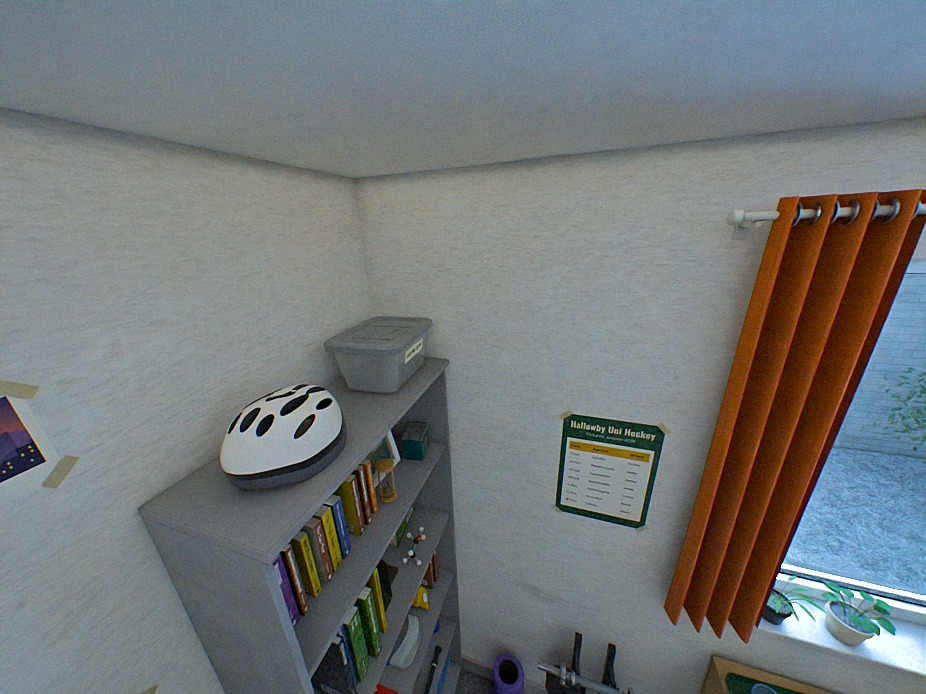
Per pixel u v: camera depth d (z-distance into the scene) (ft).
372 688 2.793
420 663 3.847
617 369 3.253
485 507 4.427
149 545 1.951
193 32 0.919
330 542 2.523
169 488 1.968
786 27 1.030
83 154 1.575
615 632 4.411
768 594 3.344
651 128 2.098
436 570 4.685
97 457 1.702
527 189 2.982
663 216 2.719
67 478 1.603
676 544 3.680
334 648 2.433
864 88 1.577
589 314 3.167
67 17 0.836
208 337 2.185
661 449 3.374
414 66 1.167
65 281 1.549
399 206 3.427
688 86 1.456
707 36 1.060
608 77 1.328
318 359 3.172
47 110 1.397
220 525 1.697
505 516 4.365
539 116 1.766
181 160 1.963
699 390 3.072
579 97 1.525
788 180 2.403
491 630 5.258
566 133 2.124
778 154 2.375
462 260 3.399
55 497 1.569
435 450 3.988
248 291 2.432
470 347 3.702
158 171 1.860
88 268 1.619
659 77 1.350
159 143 1.854
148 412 1.898
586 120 1.873
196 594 1.965
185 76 1.163
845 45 1.159
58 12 0.817
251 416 1.928
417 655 3.920
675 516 3.572
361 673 2.809
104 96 1.290
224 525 1.696
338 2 0.827
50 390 1.529
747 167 2.452
